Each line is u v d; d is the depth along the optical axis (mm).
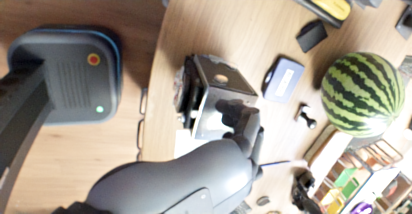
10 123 281
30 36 365
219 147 124
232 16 295
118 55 681
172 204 94
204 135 244
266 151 546
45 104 472
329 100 424
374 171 1932
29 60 392
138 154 412
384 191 3983
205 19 274
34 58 406
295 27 372
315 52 436
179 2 237
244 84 271
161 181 91
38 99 423
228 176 126
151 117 311
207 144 122
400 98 405
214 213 128
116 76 678
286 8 337
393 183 3882
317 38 407
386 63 398
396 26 516
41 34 396
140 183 82
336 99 407
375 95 379
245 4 294
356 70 385
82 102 616
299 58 423
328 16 368
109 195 71
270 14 328
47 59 444
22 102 333
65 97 556
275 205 761
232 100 195
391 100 390
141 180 83
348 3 385
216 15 280
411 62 1825
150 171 89
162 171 94
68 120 605
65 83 532
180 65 294
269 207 744
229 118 209
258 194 650
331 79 415
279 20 345
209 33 291
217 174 118
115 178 77
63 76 515
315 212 645
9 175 265
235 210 604
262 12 318
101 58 588
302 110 511
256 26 329
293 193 752
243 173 140
